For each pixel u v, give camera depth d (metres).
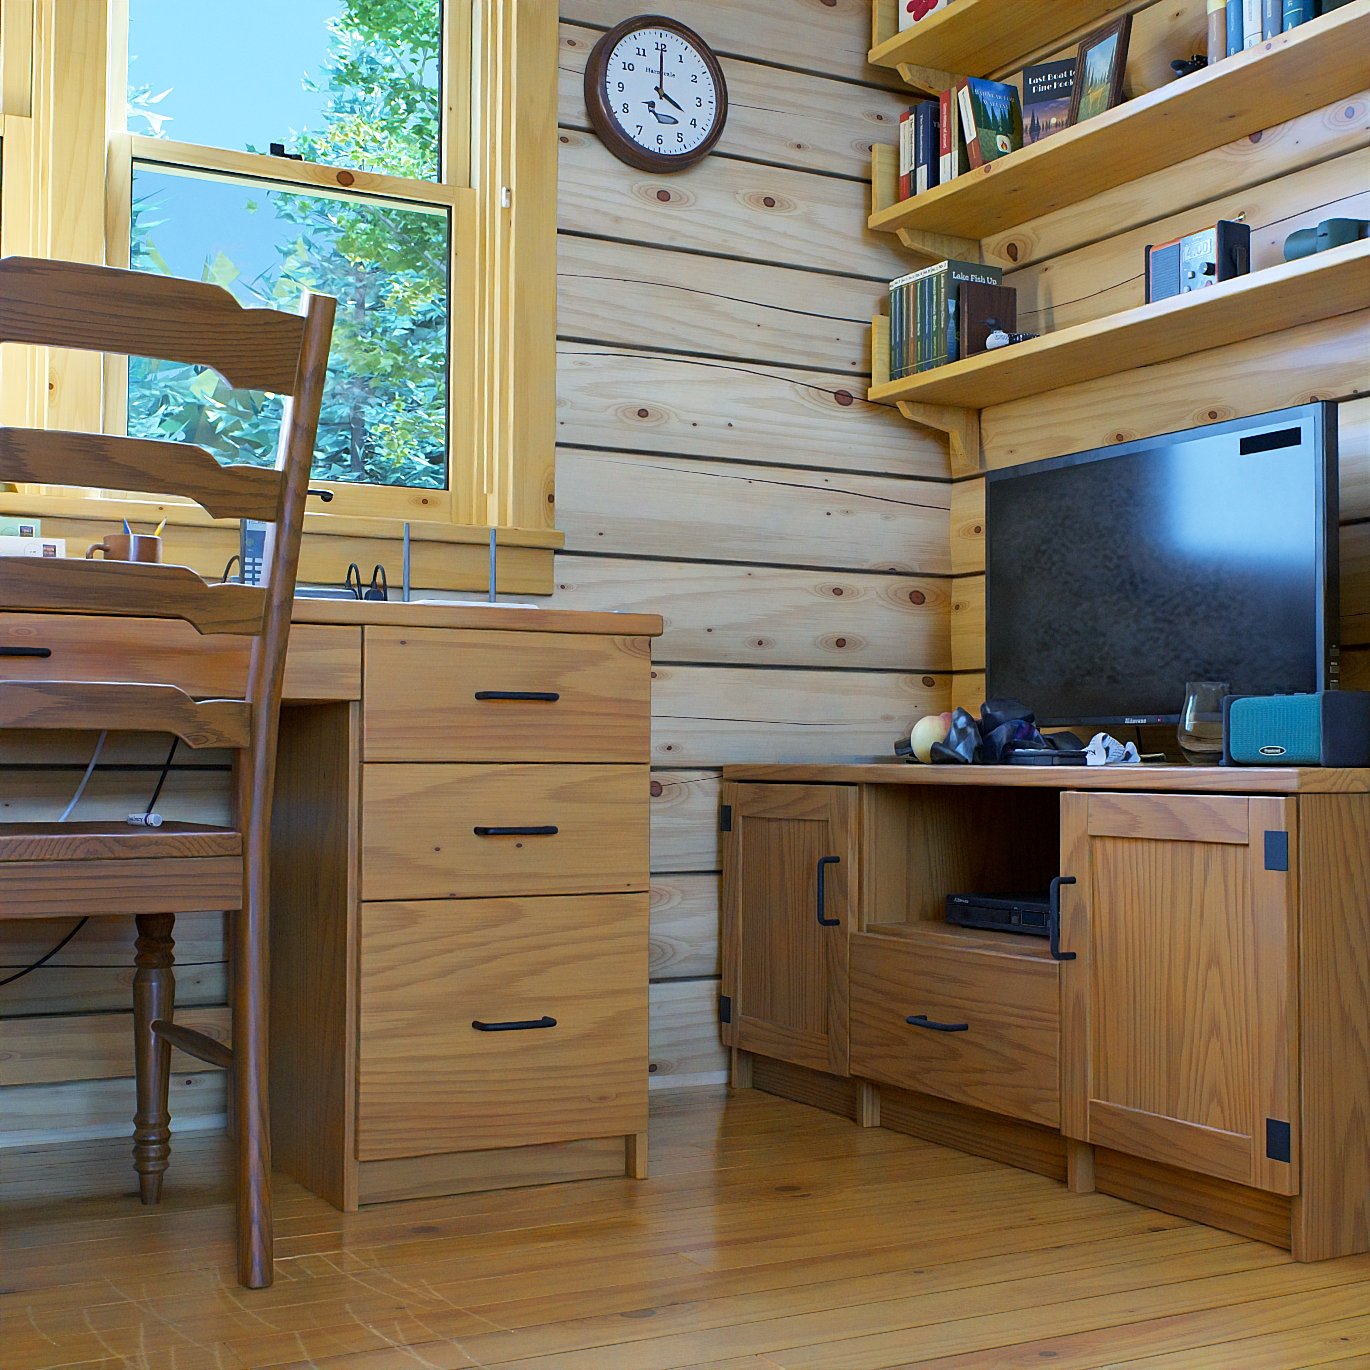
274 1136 2.568
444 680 2.370
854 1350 1.781
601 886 2.466
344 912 2.331
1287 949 2.104
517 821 2.412
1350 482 2.689
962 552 3.491
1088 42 3.006
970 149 3.170
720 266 3.309
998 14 3.165
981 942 2.623
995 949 2.595
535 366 3.093
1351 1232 2.134
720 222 3.300
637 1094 2.482
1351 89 2.667
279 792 2.584
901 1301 1.944
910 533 3.472
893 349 3.363
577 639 2.460
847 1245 2.167
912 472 3.500
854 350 3.432
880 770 2.817
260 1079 2.003
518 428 3.075
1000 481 3.105
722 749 3.276
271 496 1.994
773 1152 2.681
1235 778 2.185
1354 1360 1.759
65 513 2.713
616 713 2.484
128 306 1.852
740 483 3.308
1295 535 2.542
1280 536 2.566
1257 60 2.561
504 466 3.083
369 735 2.321
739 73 3.334
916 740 2.780
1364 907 2.159
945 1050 2.648
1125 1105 2.334
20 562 1.858
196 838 1.991
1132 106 2.775
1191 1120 2.234
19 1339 1.802
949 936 2.688
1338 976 2.136
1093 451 2.906
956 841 2.959
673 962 3.217
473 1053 2.373
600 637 2.476
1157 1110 2.285
